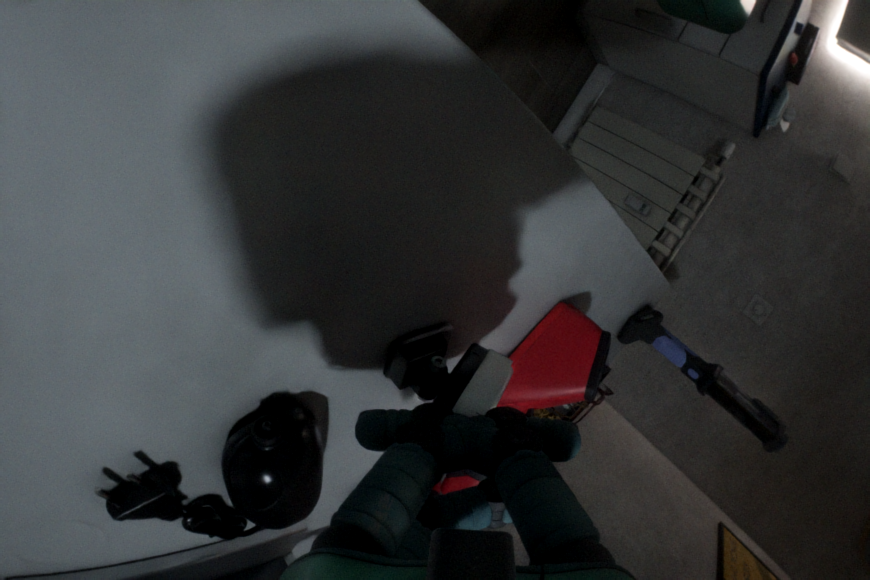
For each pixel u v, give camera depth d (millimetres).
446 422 137
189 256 106
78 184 72
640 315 628
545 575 70
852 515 758
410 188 148
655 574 628
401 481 106
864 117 814
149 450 138
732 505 1053
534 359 320
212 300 121
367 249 154
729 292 1154
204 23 71
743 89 906
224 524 194
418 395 209
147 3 59
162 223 94
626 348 1372
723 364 1147
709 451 1138
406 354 202
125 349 107
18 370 81
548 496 99
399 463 112
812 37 805
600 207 270
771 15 731
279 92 94
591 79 1499
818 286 955
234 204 106
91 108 65
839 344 893
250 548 235
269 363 157
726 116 1128
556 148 191
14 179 59
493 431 131
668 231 1238
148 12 61
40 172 63
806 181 984
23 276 72
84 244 81
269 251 125
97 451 119
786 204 1033
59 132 62
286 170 111
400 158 135
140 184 84
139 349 111
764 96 844
